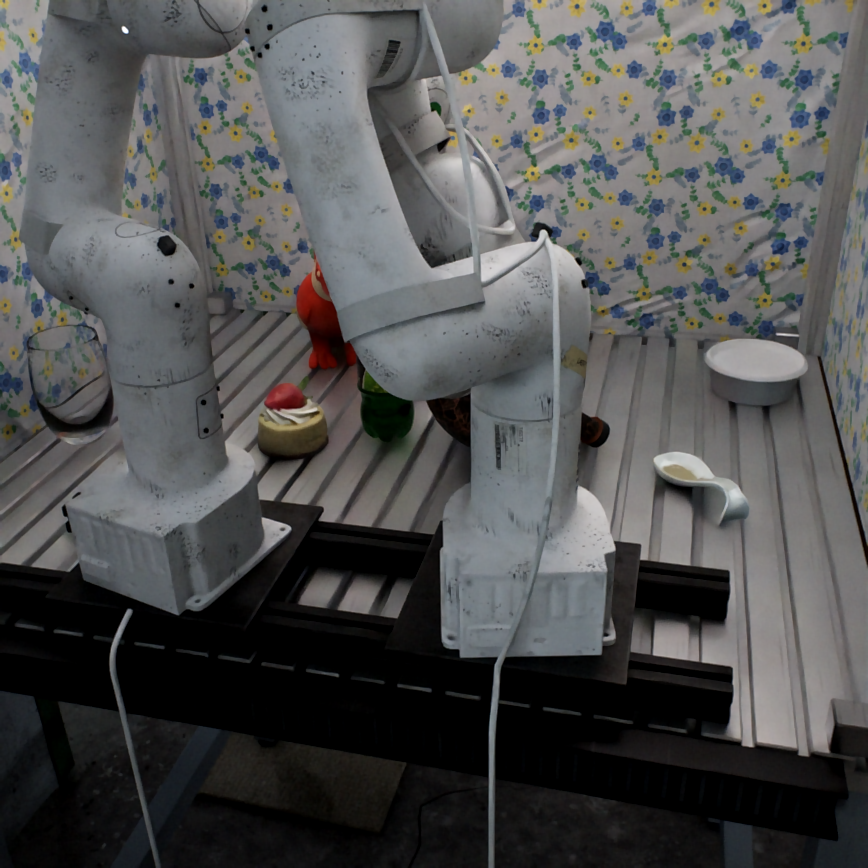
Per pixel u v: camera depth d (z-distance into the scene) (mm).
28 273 1088
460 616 689
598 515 732
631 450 1049
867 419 931
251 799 1734
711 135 1183
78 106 744
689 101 1171
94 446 1092
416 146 693
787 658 751
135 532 741
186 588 763
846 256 1134
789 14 1102
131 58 746
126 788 1781
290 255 1403
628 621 739
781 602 811
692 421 1101
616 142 1215
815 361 1235
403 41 587
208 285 1449
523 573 671
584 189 1252
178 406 738
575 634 697
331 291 596
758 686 725
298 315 1244
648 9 1136
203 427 759
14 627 832
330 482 1030
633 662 709
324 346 1264
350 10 554
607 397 1165
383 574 862
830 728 667
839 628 798
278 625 758
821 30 1102
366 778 1768
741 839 1378
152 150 1315
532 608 686
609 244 1278
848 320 1081
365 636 742
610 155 1224
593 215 1265
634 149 1213
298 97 556
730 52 1135
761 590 826
